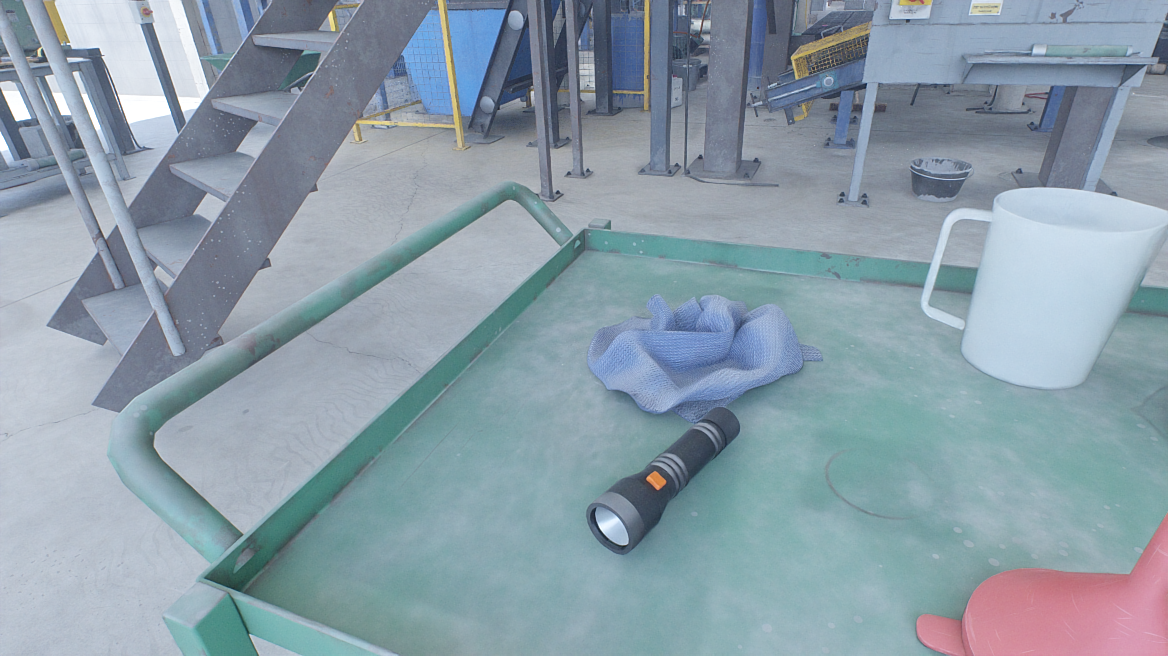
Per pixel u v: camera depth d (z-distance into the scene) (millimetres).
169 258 1988
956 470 463
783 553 404
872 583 382
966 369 575
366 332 2318
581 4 5327
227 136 2364
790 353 558
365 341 2261
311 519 443
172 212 2316
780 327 555
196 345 1879
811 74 4275
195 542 384
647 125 5209
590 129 5158
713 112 3755
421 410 549
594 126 5252
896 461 474
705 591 381
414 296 2566
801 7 11389
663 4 3514
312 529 436
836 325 654
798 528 421
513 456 495
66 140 4358
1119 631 288
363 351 2200
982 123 4826
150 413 398
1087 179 2925
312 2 2424
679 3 21995
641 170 3964
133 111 6771
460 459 494
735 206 3377
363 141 5049
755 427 514
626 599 378
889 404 534
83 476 1686
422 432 525
